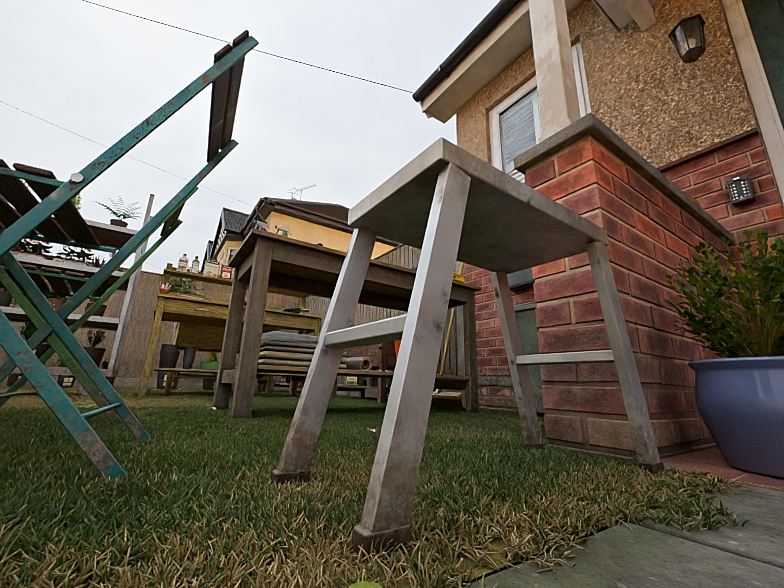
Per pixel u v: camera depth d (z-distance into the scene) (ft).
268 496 1.508
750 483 2.018
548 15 3.970
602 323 2.854
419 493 1.533
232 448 2.379
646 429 2.251
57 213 2.239
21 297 3.313
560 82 3.674
